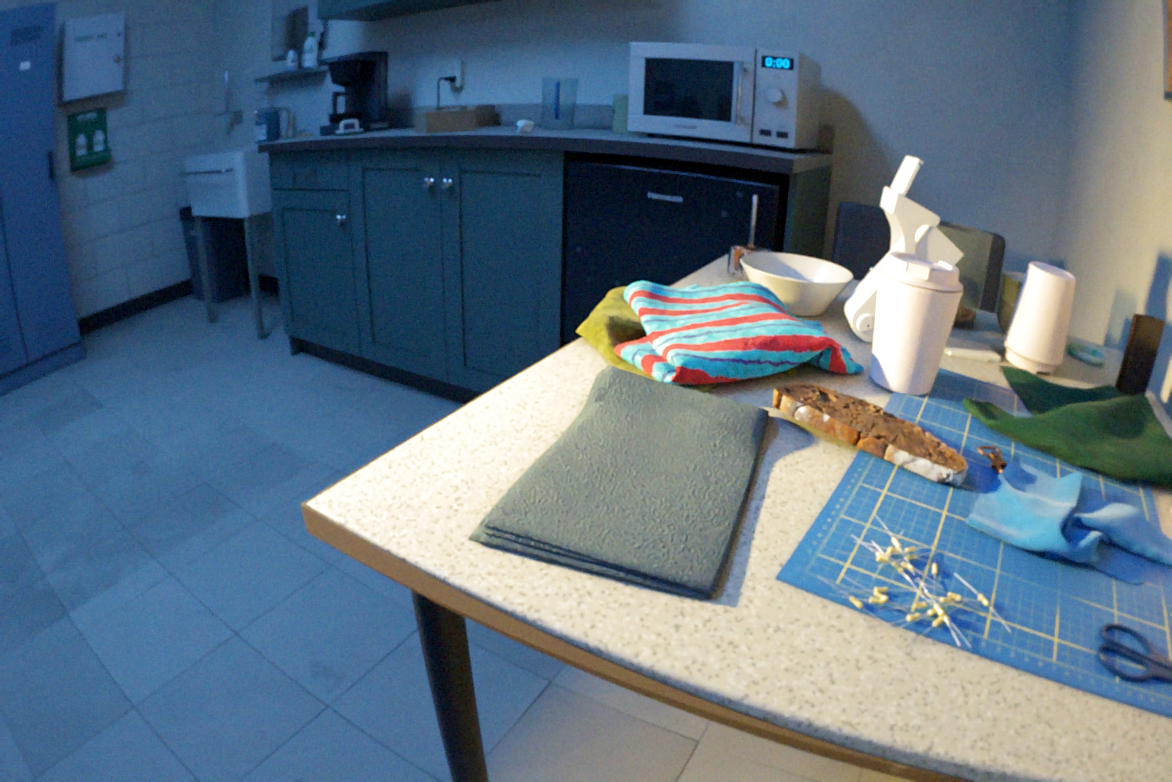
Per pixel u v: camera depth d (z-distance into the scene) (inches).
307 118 110.52
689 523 15.75
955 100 59.72
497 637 49.59
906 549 14.39
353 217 81.52
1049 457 18.96
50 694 35.34
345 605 51.50
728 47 56.39
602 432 19.77
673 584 13.90
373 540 15.13
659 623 12.96
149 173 116.61
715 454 18.90
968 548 14.70
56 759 30.08
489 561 14.64
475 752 21.76
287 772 35.40
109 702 36.77
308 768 36.06
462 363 80.86
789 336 24.03
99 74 91.85
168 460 70.10
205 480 66.92
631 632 12.71
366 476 17.62
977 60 56.22
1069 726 9.07
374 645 47.65
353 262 84.78
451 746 21.30
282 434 77.72
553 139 61.33
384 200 78.06
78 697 36.14
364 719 40.78
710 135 61.13
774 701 10.93
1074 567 13.50
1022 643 11.38
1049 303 24.93
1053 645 11.13
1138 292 30.74
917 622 12.44
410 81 96.09
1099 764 7.97
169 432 76.46
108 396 85.52
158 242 124.42
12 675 35.48
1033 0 48.98
